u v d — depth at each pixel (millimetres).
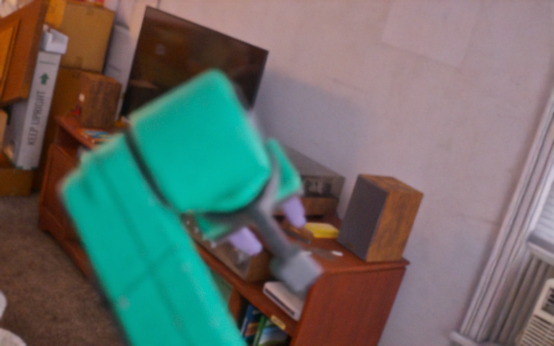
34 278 2814
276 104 2740
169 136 367
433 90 2165
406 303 2215
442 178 2128
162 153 366
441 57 2143
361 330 2080
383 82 2324
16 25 3506
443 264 2112
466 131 2066
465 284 2047
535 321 1738
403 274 2111
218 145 367
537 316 1743
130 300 361
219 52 2641
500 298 1958
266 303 2016
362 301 2017
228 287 2429
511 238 1921
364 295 2012
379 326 2142
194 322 355
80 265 2924
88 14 3621
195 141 366
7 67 3441
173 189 372
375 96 2349
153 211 369
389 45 2308
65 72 3636
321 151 2539
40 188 3807
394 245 2025
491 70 2003
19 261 2917
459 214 2075
